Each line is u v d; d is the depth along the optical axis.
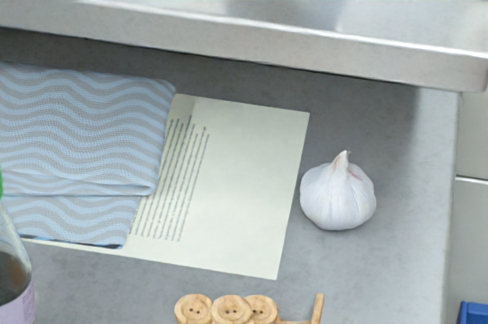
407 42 0.740
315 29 0.745
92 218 0.871
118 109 0.942
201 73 0.994
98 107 0.945
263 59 0.763
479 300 1.165
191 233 0.872
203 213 0.886
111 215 0.873
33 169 0.895
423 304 0.836
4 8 0.770
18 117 0.934
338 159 0.859
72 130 0.927
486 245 1.117
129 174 0.890
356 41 0.743
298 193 0.904
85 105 0.946
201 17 0.751
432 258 0.866
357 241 0.874
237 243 0.867
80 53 1.004
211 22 0.751
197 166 0.919
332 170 0.857
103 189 0.884
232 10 0.754
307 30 0.745
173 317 0.819
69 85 0.956
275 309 0.809
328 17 0.753
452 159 0.937
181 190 0.901
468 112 1.022
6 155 0.905
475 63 0.739
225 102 0.970
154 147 0.909
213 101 0.970
